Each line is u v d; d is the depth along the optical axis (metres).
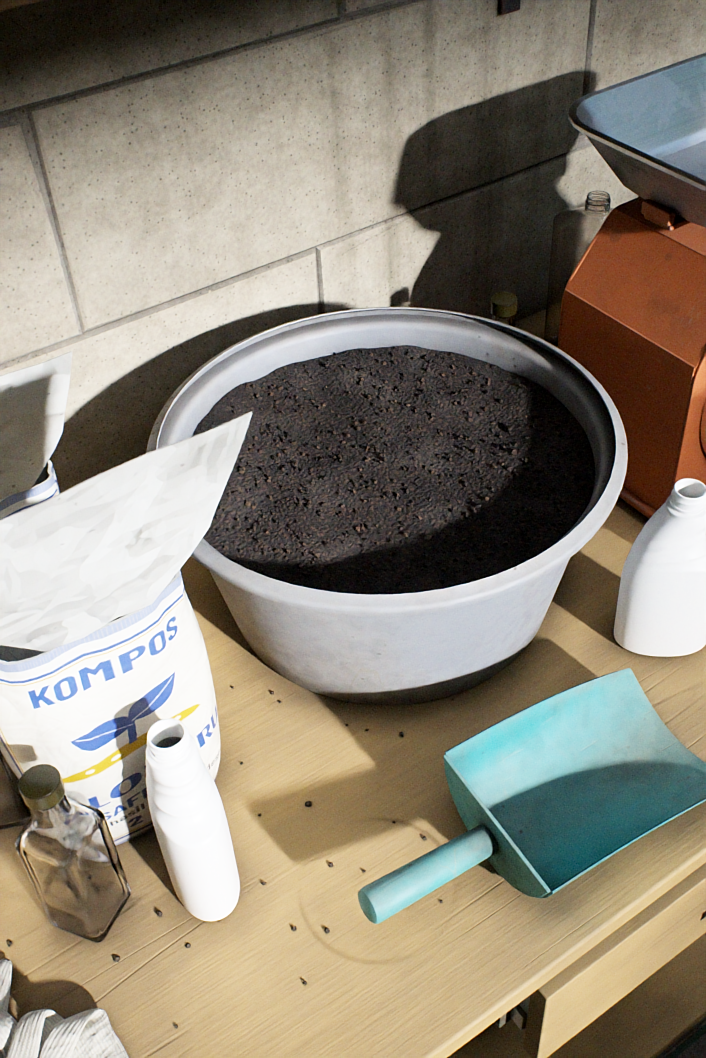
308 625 0.858
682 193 0.902
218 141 1.006
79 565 0.601
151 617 0.725
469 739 0.836
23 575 0.573
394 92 1.086
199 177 1.015
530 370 1.029
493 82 1.150
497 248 1.289
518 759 0.869
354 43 1.031
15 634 0.631
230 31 0.955
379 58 1.055
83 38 0.887
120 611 0.699
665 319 0.990
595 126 0.989
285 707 0.951
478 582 0.800
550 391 1.014
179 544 0.656
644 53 1.252
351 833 0.859
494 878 0.827
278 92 1.013
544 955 0.782
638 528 1.094
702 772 0.876
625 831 0.830
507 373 1.046
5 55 0.860
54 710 0.728
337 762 0.908
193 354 1.121
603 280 1.038
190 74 0.955
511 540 0.888
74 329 1.028
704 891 0.908
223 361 1.036
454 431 0.994
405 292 1.244
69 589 0.623
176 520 0.625
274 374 1.058
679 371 0.980
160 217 1.014
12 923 0.817
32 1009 0.769
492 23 1.108
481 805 0.802
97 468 1.130
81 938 0.806
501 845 0.799
